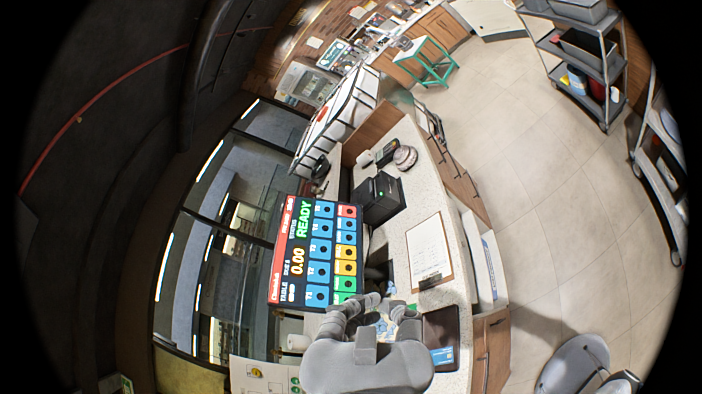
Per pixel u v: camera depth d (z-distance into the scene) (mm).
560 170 658
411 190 765
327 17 2064
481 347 399
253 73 2964
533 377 321
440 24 1574
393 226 787
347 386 84
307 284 473
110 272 492
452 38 1753
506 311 691
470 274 517
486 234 1109
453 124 1814
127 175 706
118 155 512
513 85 1050
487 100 1396
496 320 551
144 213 1231
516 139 1073
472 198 1005
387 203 759
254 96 3352
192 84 1001
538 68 665
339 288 486
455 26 1512
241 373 389
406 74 2580
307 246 533
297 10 1810
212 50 1150
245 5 854
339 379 91
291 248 519
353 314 219
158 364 593
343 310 205
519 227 958
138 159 832
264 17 1524
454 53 1979
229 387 1072
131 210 949
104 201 419
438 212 610
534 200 875
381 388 80
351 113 1248
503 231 1078
